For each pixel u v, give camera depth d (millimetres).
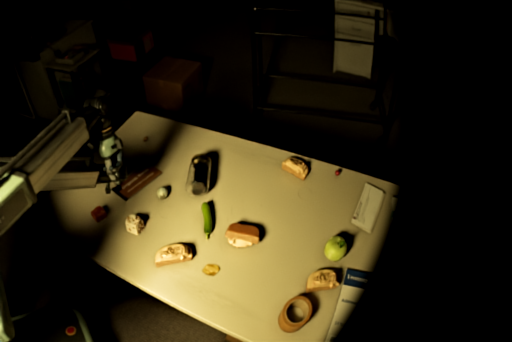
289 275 740
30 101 3516
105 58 3371
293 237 837
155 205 1241
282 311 630
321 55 2545
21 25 3853
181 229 1100
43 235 2266
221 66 3117
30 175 855
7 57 3215
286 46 2928
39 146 935
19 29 3582
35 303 1827
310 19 3145
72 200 1433
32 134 3337
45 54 3012
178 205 1194
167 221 1156
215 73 3061
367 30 1764
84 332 1332
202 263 950
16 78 3508
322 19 3032
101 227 1257
